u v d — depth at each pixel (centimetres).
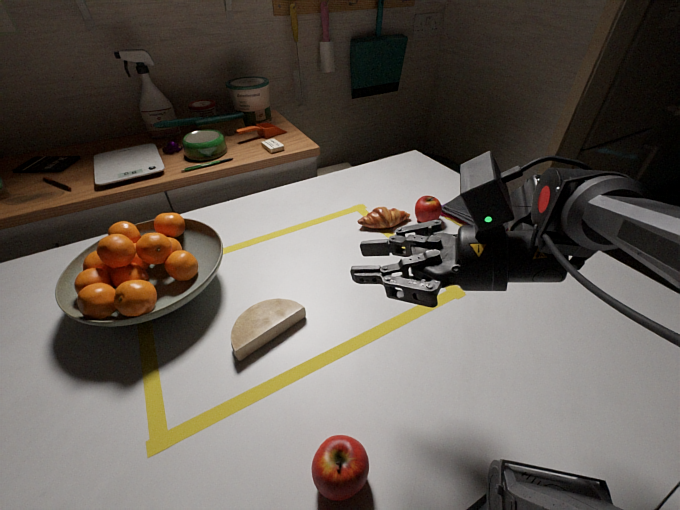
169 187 89.7
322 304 62.8
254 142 107.5
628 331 56.8
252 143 106.9
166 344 56.7
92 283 55.9
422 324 58.8
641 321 15.5
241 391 50.0
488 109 140.2
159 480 41.4
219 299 64.3
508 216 29.8
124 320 51.1
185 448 44.1
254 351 55.0
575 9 102.0
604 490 27.3
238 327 55.5
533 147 127.9
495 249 33.3
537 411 46.9
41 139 106.2
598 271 68.0
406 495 39.7
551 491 25.8
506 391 49.2
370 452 43.3
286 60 126.2
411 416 46.7
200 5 105.4
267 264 71.7
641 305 61.0
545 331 57.1
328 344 56.0
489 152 32.6
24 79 96.7
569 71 108.8
